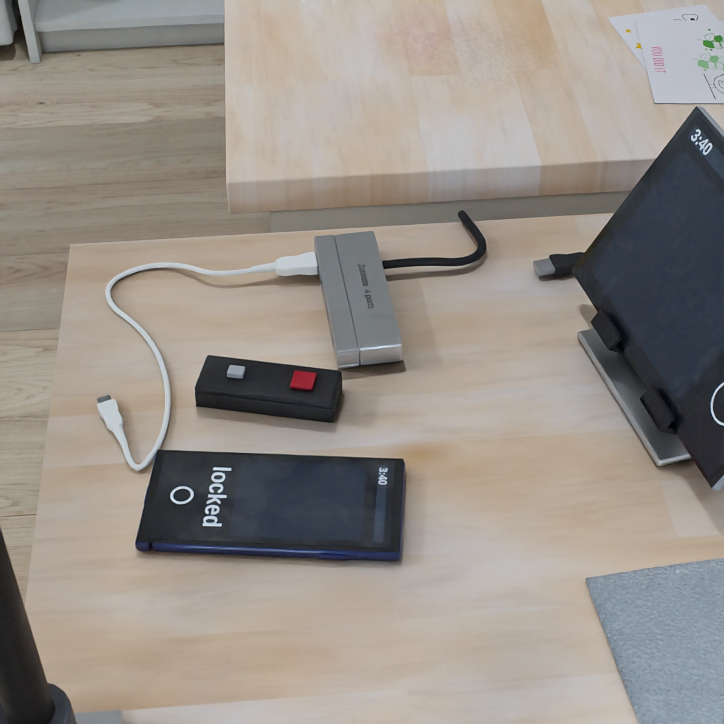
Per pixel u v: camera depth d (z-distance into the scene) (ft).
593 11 3.796
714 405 2.490
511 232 3.126
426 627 2.329
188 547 2.437
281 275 3.023
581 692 2.232
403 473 2.557
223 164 7.583
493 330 2.881
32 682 1.932
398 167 3.262
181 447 2.644
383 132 3.372
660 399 2.581
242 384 2.693
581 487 2.557
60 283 6.843
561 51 3.643
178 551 2.446
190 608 2.364
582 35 3.702
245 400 2.686
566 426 2.673
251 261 3.060
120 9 8.348
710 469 2.465
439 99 3.478
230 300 2.962
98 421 2.698
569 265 2.997
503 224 3.148
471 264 3.043
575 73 3.561
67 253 7.019
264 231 7.135
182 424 2.689
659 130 3.364
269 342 2.862
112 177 7.503
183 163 7.594
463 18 3.777
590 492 2.548
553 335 2.868
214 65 8.349
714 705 2.203
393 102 3.470
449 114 3.427
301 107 3.458
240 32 3.735
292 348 2.847
